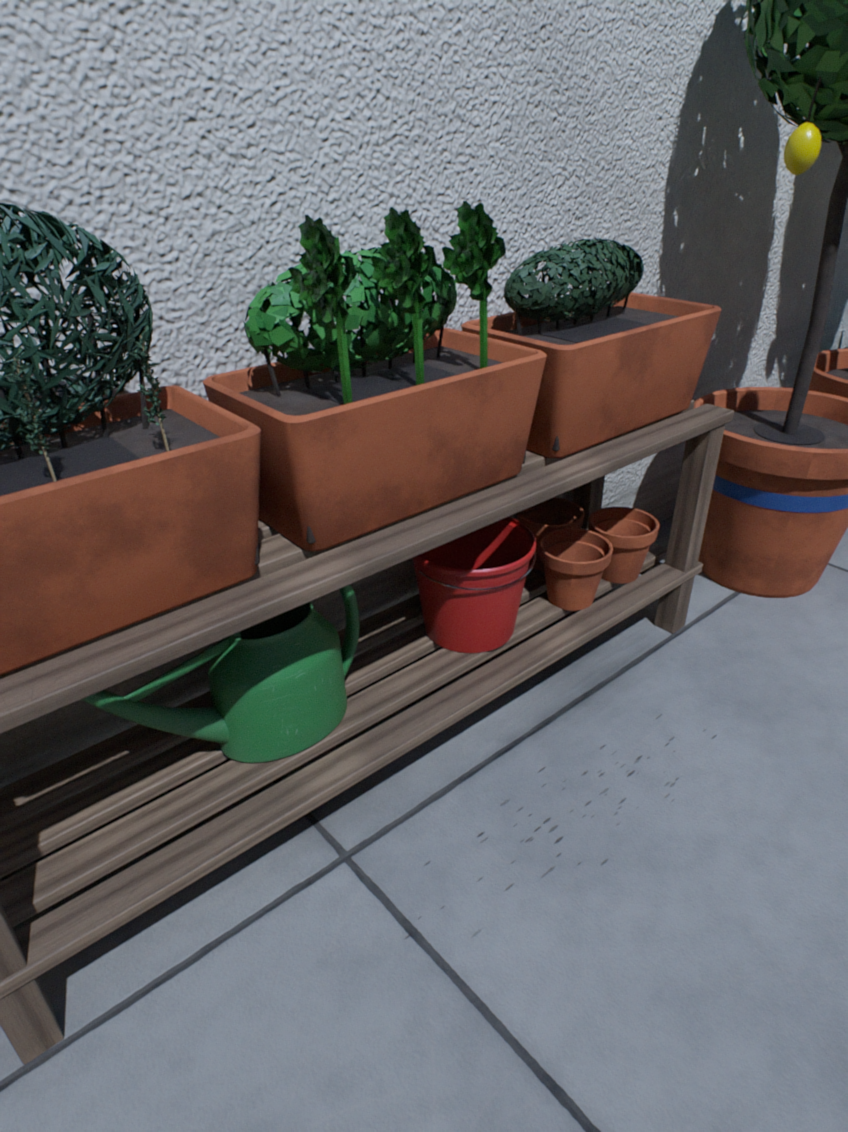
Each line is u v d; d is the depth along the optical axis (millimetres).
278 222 1036
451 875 1107
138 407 933
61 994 959
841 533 1661
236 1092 856
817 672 1503
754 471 1570
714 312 1302
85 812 1020
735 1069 867
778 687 1465
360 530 979
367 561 930
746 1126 816
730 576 1757
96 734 1162
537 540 1514
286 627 1173
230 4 890
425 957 996
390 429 927
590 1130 817
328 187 1064
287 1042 904
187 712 1028
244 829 991
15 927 1043
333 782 1061
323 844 1160
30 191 833
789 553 1652
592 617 1409
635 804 1217
